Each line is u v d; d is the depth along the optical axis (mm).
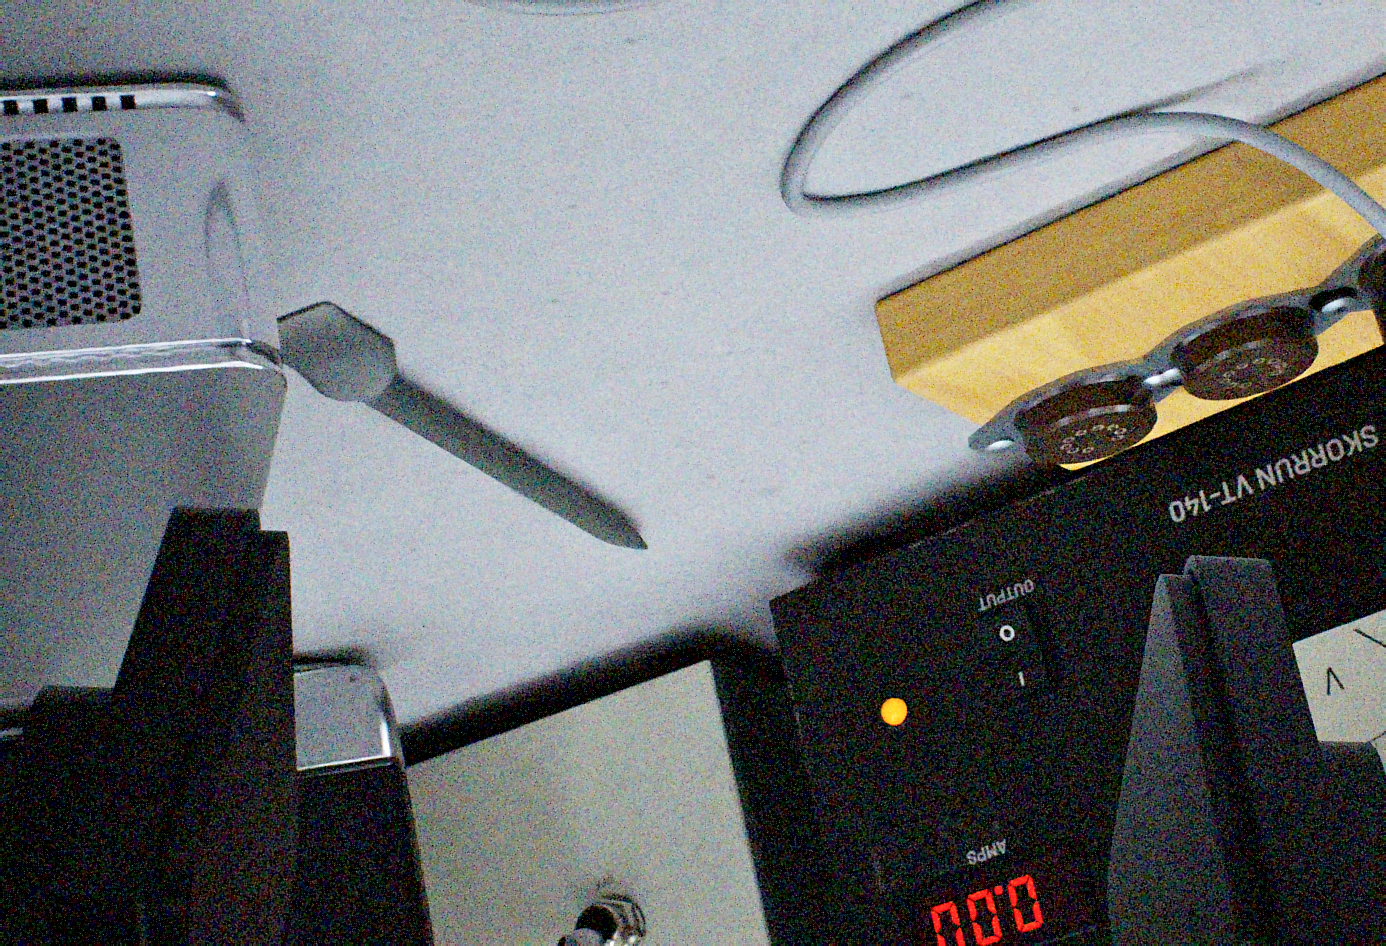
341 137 425
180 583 171
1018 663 603
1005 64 452
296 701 624
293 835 193
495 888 674
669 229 479
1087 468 639
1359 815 176
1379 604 562
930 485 625
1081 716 596
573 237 473
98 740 158
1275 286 518
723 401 554
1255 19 458
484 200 454
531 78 422
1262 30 462
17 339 371
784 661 633
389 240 459
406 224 455
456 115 427
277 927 187
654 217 473
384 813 618
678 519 608
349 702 627
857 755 619
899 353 519
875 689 621
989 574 615
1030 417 541
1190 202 498
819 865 684
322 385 494
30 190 382
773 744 684
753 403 558
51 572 431
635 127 443
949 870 602
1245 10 454
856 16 427
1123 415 538
